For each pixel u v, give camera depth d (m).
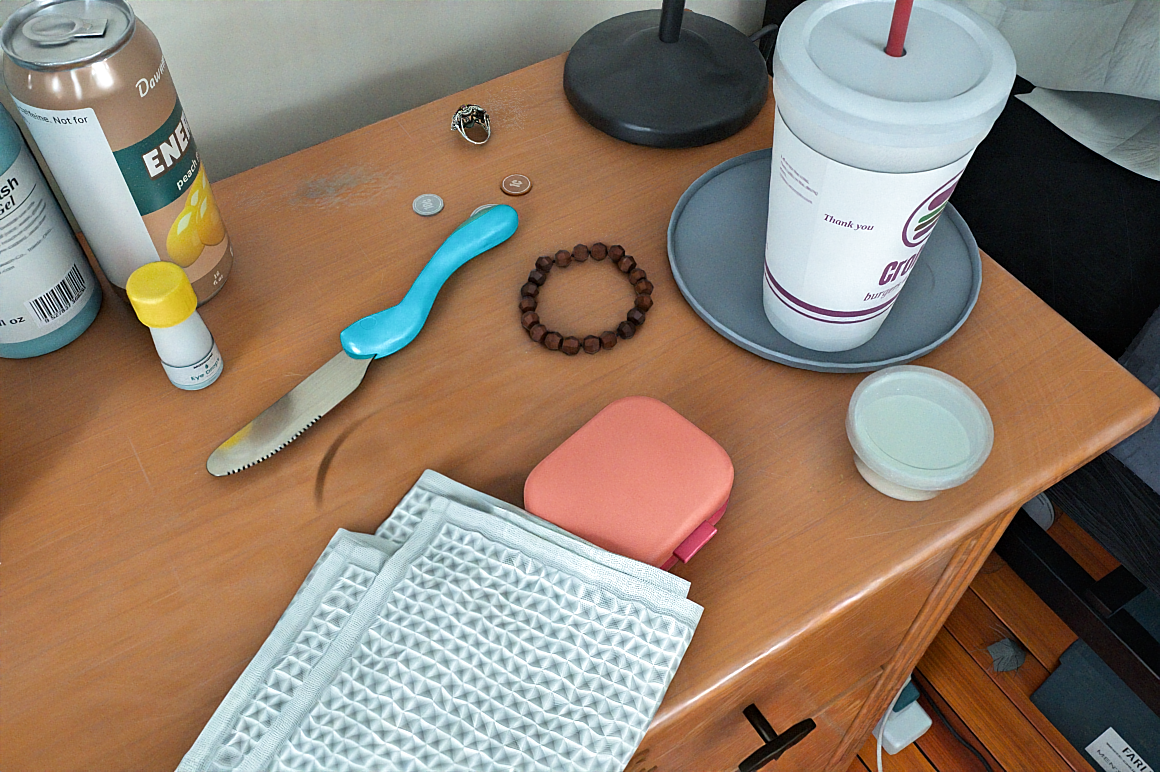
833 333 0.513
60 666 0.430
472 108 0.626
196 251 0.519
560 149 0.630
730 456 0.493
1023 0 0.898
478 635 0.418
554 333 0.528
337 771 0.385
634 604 0.417
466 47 0.739
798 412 0.509
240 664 0.430
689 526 0.439
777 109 0.445
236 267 0.570
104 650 0.434
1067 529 1.186
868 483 0.484
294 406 0.501
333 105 0.712
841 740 0.874
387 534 0.461
